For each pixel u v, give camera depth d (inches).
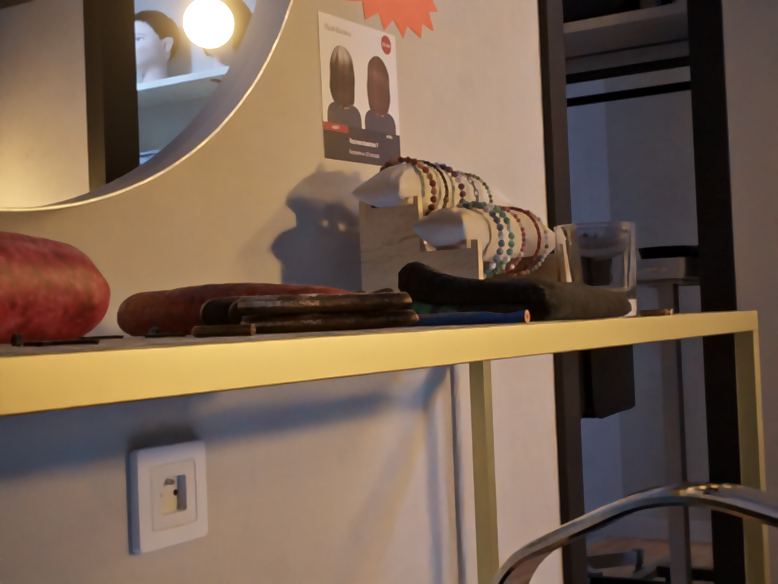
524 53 62.68
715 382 95.17
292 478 43.06
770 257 93.10
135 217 36.68
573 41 108.27
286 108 43.86
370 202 43.71
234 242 40.83
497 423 57.75
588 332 31.71
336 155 46.54
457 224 41.56
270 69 43.12
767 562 46.84
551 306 31.68
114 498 35.32
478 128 57.54
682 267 97.60
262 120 42.55
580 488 64.98
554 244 48.62
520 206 61.30
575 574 63.79
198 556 38.43
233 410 40.34
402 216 43.46
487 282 32.69
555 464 63.55
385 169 44.37
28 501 32.51
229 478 39.98
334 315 27.61
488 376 53.53
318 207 45.35
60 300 23.31
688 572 99.72
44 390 15.35
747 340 46.84
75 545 33.91
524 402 60.55
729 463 94.54
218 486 39.47
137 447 36.26
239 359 18.85
